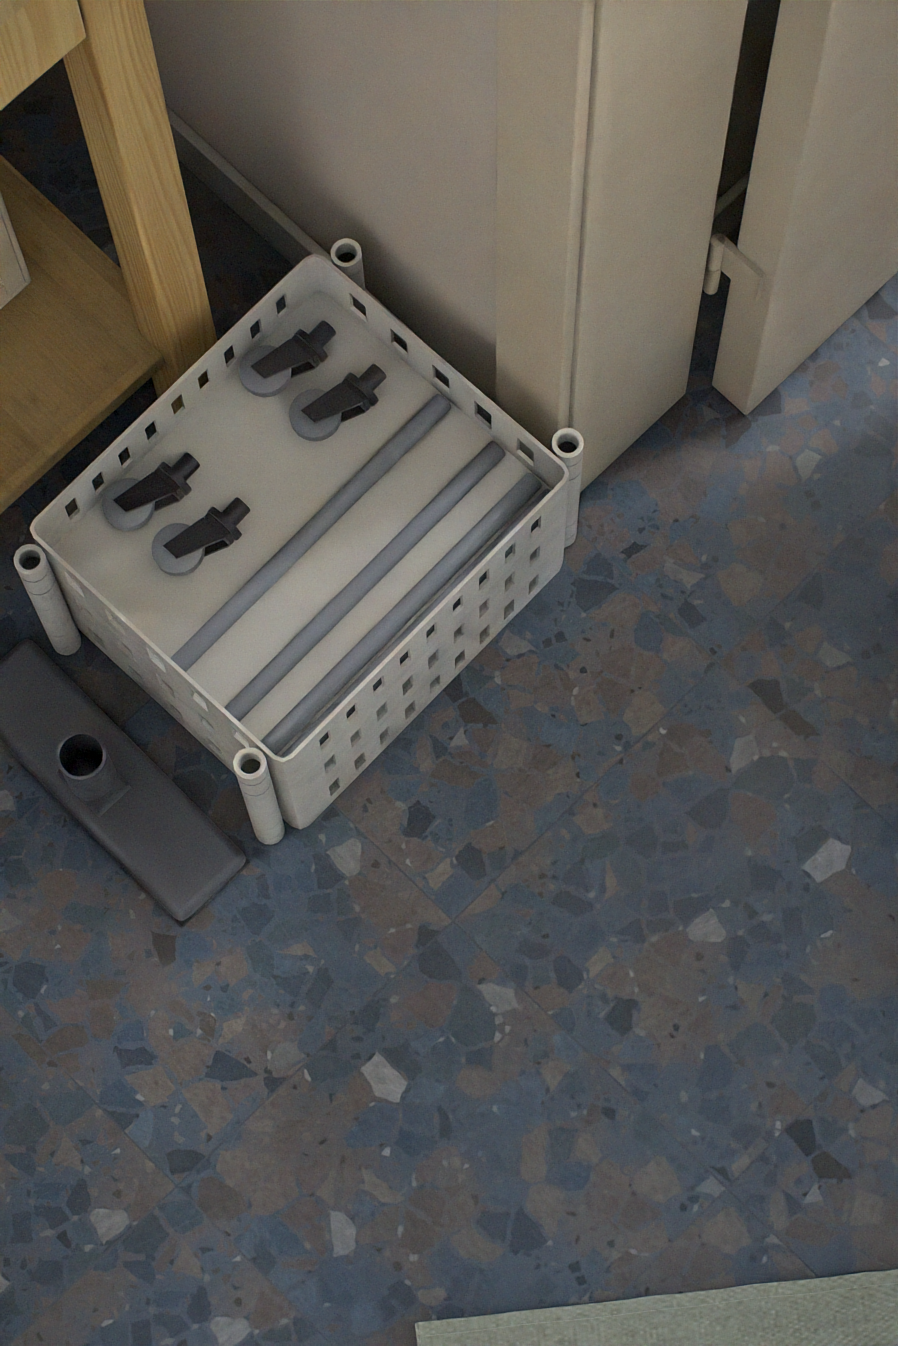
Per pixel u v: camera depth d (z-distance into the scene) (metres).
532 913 2.389
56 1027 2.369
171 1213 2.324
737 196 2.490
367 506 2.337
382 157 2.187
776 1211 2.316
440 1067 2.354
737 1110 2.340
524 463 2.340
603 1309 2.286
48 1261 2.315
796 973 2.371
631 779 2.419
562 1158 2.332
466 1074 2.352
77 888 2.401
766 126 2.040
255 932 2.388
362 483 2.327
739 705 2.435
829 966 2.372
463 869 2.400
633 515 2.484
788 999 2.365
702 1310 2.283
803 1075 2.347
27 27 1.768
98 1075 2.357
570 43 1.726
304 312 2.385
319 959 2.381
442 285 2.306
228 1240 2.318
